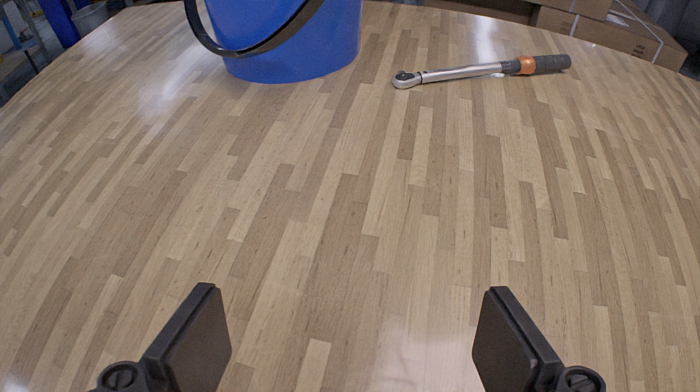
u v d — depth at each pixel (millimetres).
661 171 345
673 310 233
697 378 191
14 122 426
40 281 253
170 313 244
